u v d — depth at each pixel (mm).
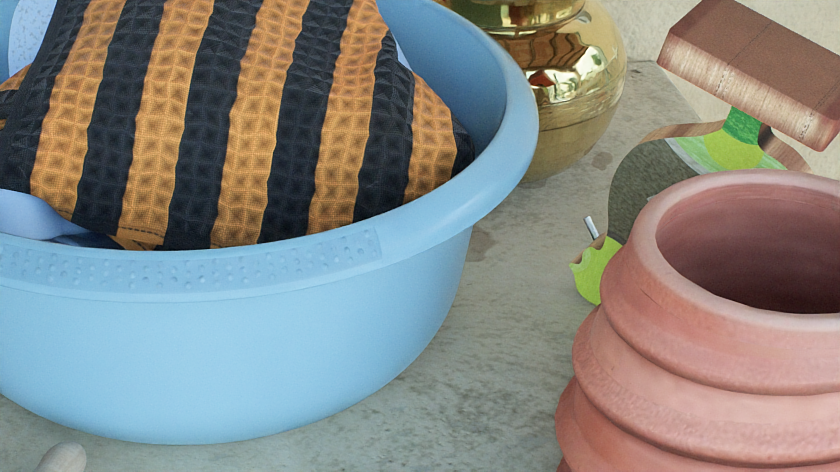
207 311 762
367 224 756
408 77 844
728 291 827
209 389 792
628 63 1200
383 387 891
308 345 793
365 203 818
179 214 821
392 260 758
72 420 818
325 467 838
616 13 1189
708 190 777
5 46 951
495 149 813
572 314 948
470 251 999
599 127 1034
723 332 697
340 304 787
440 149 828
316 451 848
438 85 941
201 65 829
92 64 835
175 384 789
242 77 828
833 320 691
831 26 1229
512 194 1052
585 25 1017
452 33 931
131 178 819
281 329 780
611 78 1024
